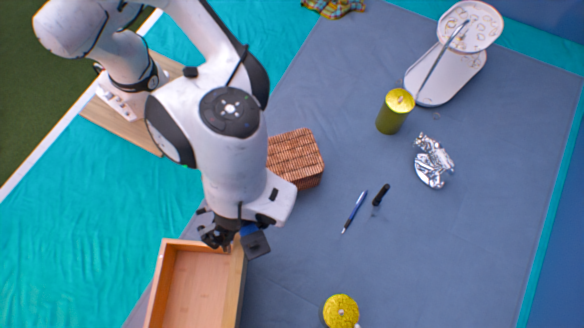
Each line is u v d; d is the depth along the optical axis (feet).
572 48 3.966
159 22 4.048
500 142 3.548
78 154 3.464
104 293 3.016
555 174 3.432
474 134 3.577
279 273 3.082
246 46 1.721
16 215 3.247
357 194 3.343
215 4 4.150
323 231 3.216
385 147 3.518
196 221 3.238
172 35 3.986
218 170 1.458
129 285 3.040
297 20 4.078
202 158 1.468
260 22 4.063
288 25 4.051
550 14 3.871
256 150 1.428
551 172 3.439
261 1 4.173
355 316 2.582
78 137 3.529
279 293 3.024
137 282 3.049
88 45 2.573
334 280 3.066
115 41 2.842
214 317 2.937
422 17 4.105
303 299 3.009
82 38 2.506
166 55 3.889
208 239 2.001
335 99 3.708
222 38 1.682
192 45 3.940
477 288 3.055
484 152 3.508
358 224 3.241
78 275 3.066
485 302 3.015
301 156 3.109
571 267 2.771
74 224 3.222
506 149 3.521
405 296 3.026
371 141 3.540
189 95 1.475
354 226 3.234
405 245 3.178
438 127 3.602
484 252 3.163
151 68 3.224
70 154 3.464
